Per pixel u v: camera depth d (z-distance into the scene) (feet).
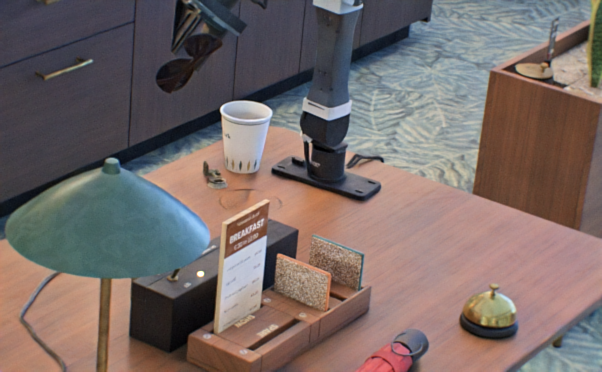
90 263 6.996
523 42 21.435
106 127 16.378
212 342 8.133
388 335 8.628
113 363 8.174
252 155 10.176
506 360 8.505
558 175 13.928
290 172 10.212
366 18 19.769
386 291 9.043
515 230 9.834
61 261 7.013
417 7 20.686
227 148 10.188
